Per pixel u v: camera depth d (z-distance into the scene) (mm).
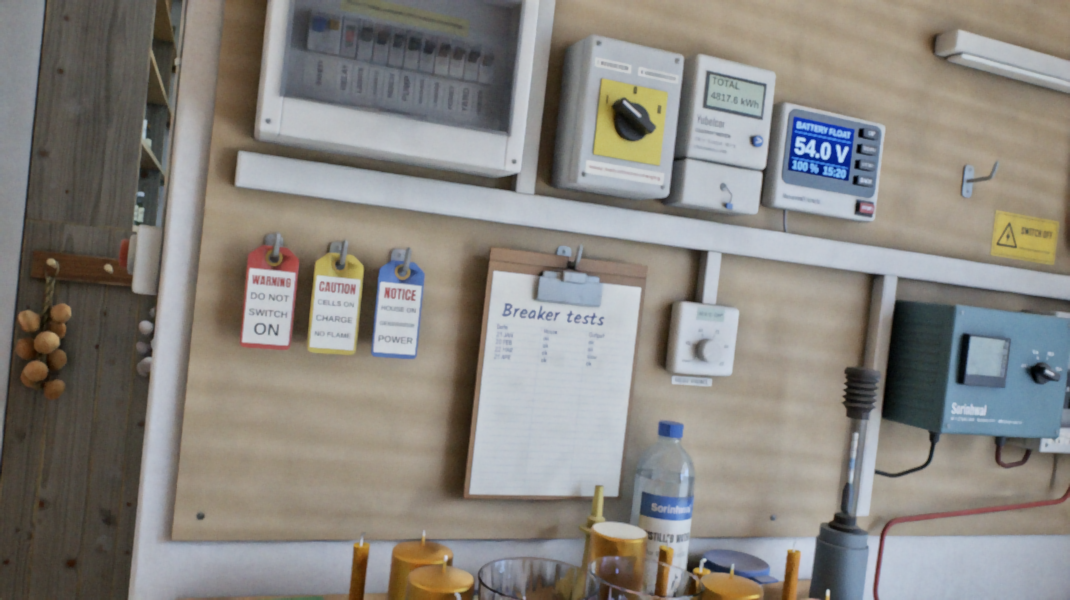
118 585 2613
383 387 1038
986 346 1225
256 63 964
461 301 1067
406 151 936
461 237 1062
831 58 1246
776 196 1190
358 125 915
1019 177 1395
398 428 1048
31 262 2477
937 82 1320
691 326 1156
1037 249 1418
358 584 923
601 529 995
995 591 1450
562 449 1096
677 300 1178
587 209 1093
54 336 2400
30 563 2523
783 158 1190
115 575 2609
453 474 1077
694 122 1102
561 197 1107
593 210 1096
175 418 967
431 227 1048
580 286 1083
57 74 2472
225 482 979
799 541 1294
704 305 1164
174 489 971
